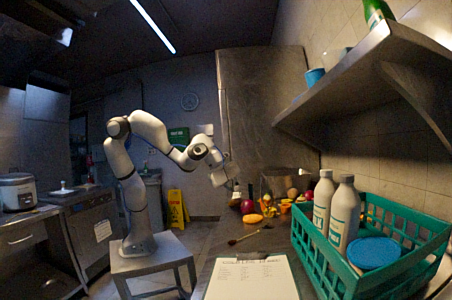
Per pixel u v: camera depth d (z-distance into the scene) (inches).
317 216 18.09
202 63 118.78
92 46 84.51
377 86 14.57
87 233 51.16
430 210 11.77
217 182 34.29
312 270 13.33
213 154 36.73
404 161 18.22
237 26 89.71
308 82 23.98
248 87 56.63
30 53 38.12
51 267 42.94
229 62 57.29
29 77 48.75
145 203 33.94
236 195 51.99
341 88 16.60
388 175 22.29
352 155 34.80
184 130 115.35
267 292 13.32
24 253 36.92
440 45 4.60
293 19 56.40
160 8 68.25
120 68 122.68
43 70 87.53
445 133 7.64
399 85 8.73
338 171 42.10
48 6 23.49
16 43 28.79
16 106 42.01
